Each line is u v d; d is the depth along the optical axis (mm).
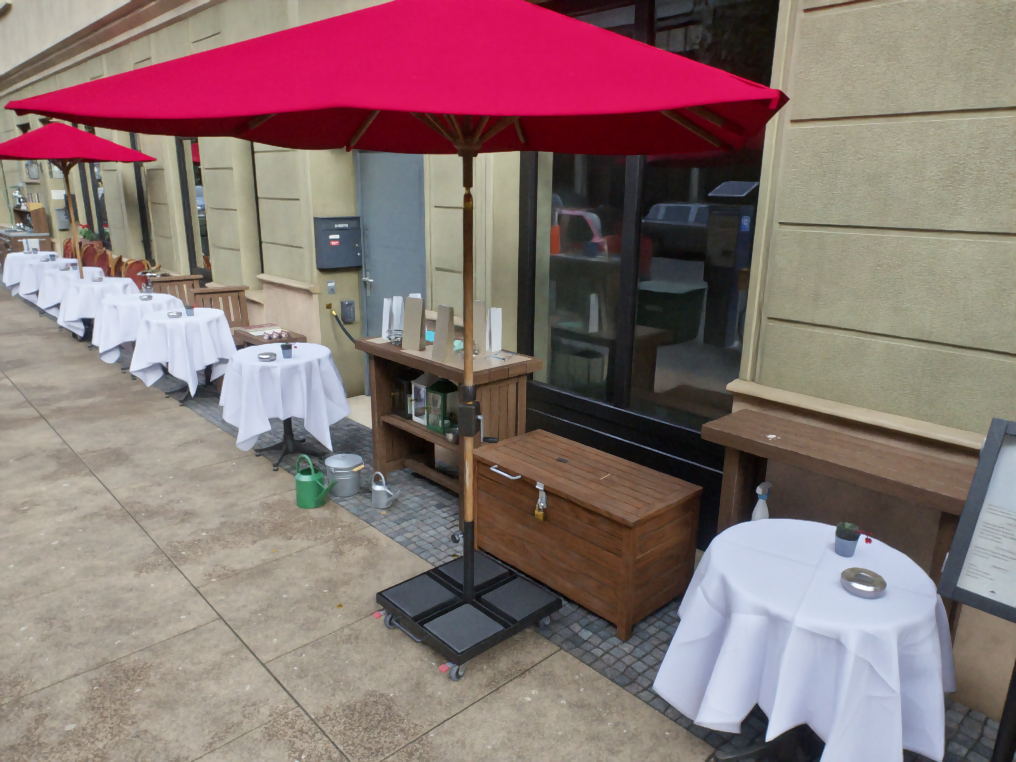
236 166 6551
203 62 1915
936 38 2324
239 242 6718
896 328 2570
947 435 2449
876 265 2582
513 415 3902
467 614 2833
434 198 4413
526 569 3328
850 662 1793
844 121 2583
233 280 6986
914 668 1887
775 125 2766
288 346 4476
